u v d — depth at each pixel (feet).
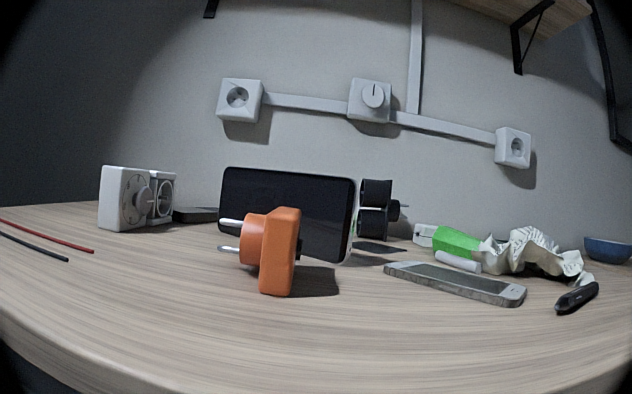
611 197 1.874
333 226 0.911
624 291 0.706
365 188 1.524
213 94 1.736
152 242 0.809
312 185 0.953
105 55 1.685
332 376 0.322
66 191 1.718
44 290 0.330
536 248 0.870
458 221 1.820
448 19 1.762
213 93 1.735
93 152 1.717
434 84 1.779
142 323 0.353
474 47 1.777
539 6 1.380
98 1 1.651
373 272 0.871
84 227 0.788
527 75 1.798
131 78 1.706
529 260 0.947
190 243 0.893
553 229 1.854
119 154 1.727
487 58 1.783
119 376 0.241
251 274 0.693
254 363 0.327
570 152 1.836
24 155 1.683
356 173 1.785
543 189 1.837
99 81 1.694
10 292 0.272
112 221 0.819
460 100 1.789
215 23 1.712
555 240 1.859
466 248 1.242
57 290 0.350
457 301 0.652
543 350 0.375
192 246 0.860
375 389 0.299
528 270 1.090
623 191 1.881
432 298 0.666
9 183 1.683
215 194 1.762
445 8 1.758
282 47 1.737
